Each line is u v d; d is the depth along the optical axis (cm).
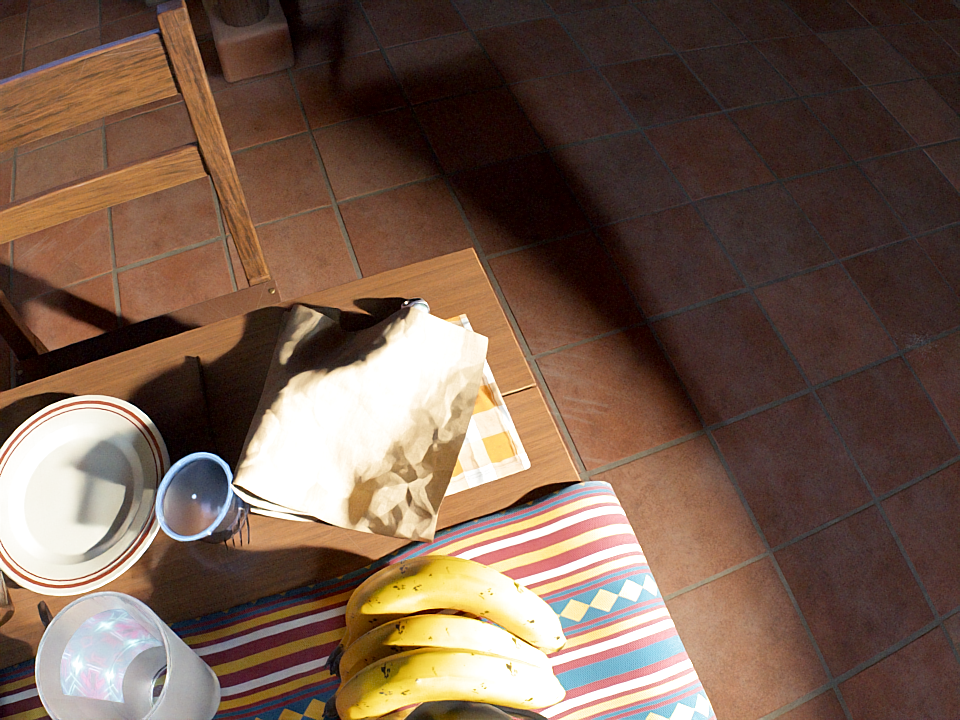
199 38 210.5
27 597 56.4
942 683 120.9
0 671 53.1
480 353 67.6
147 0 218.1
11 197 179.4
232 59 190.8
